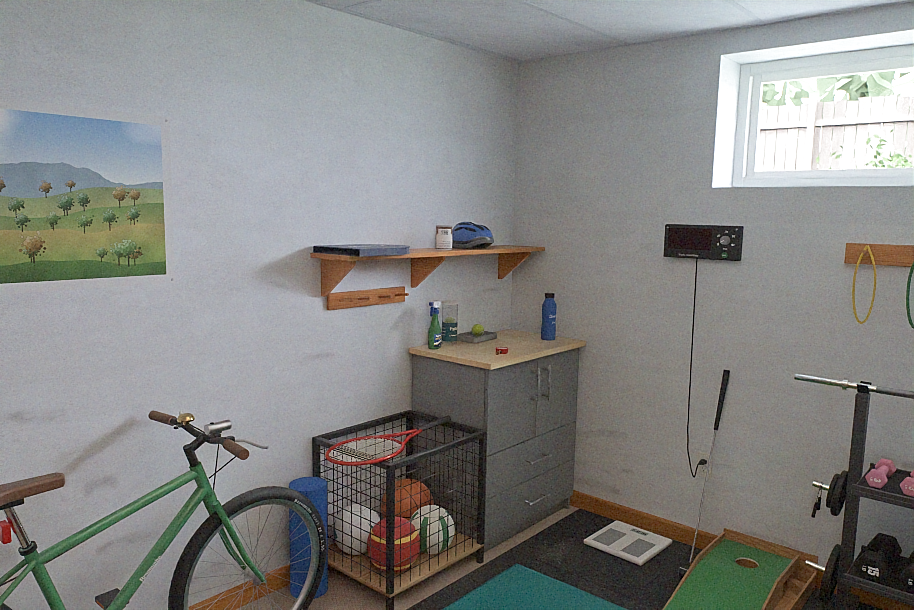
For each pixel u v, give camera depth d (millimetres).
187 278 2412
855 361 2757
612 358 3468
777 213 2899
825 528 2886
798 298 2875
